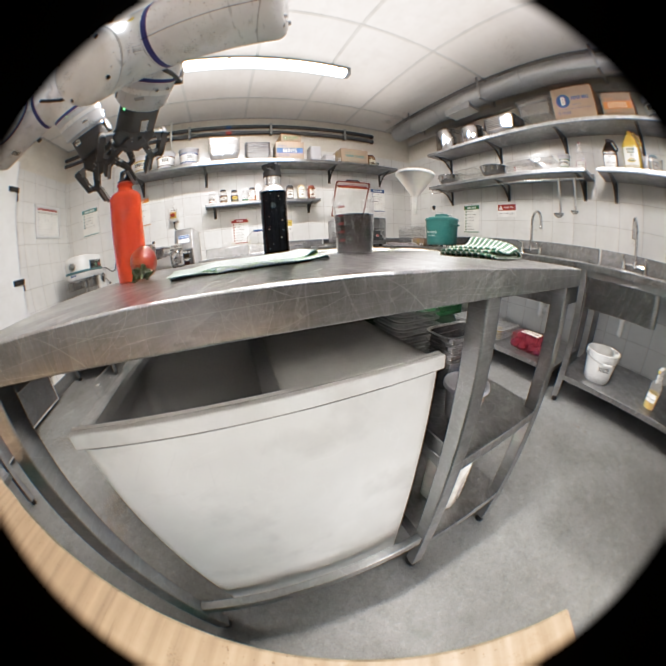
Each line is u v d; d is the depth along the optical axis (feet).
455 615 1.338
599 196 3.635
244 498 1.029
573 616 0.742
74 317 0.433
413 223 10.715
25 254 3.477
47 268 4.595
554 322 1.463
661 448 1.993
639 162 2.032
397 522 1.737
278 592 1.293
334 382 1.035
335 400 1.033
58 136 3.297
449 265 0.903
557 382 4.157
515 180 5.427
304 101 6.296
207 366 1.694
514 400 1.877
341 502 1.316
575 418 3.598
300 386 1.015
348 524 1.451
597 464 2.480
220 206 7.362
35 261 3.971
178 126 6.120
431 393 1.285
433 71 4.390
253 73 4.395
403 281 0.723
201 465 0.885
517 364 5.926
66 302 0.874
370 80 5.166
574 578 1.167
